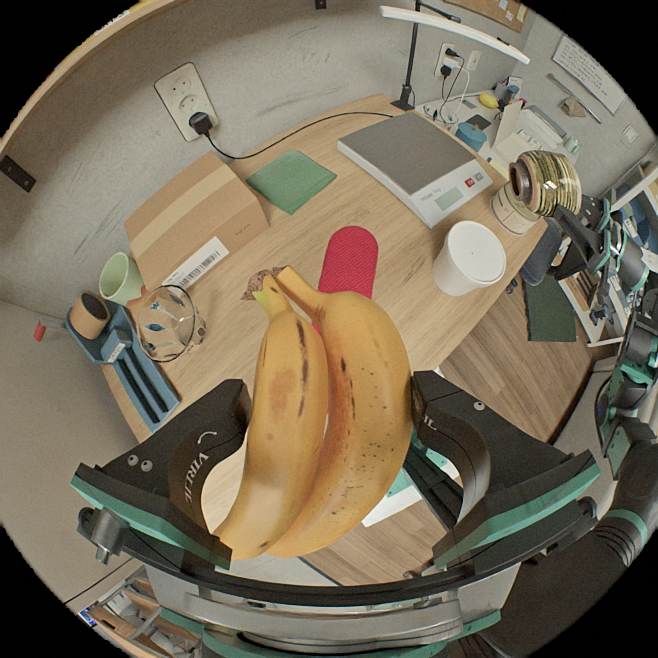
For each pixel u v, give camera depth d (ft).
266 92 1.174
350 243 1.378
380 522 3.619
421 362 1.290
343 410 0.332
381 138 1.383
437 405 0.275
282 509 0.288
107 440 1.107
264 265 1.392
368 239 1.379
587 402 3.118
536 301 3.985
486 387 3.930
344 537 3.585
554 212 0.626
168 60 0.518
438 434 0.281
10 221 0.378
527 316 4.030
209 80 0.832
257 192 1.476
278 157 1.497
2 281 0.496
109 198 1.017
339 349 0.344
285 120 1.527
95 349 1.111
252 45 0.732
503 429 0.222
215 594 3.252
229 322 1.348
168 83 0.657
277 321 0.332
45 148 0.339
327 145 1.531
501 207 1.309
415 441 2.168
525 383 3.903
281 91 1.233
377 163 1.343
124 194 1.096
